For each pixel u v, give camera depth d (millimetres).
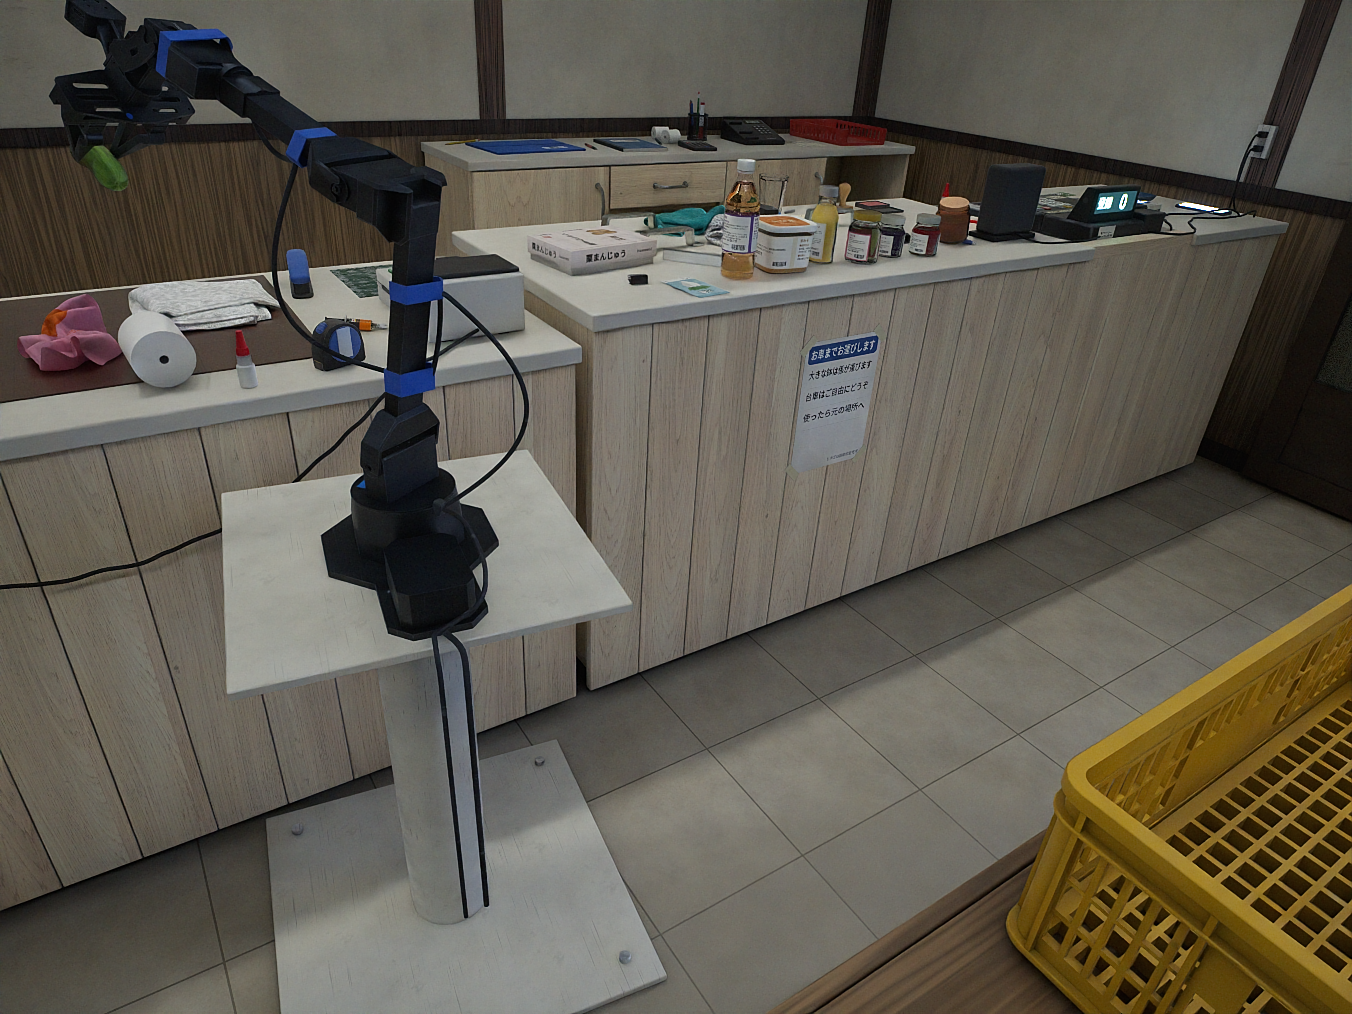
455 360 1358
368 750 1592
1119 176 3169
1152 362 2551
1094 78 3160
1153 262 2313
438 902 1352
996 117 3531
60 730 1261
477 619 961
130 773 1352
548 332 1497
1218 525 2703
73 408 1135
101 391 1186
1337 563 2540
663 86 3455
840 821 1621
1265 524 2726
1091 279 2189
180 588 1267
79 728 1276
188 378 1241
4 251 2545
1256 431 2978
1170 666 2076
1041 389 2287
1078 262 2126
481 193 2799
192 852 1483
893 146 3679
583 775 1685
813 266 1796
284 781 1521
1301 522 2751
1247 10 2705
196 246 2815
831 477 1972
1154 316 2440
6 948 1313
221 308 1444
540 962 1335
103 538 1177
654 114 3488
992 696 1949
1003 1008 544
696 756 1744
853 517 2084
